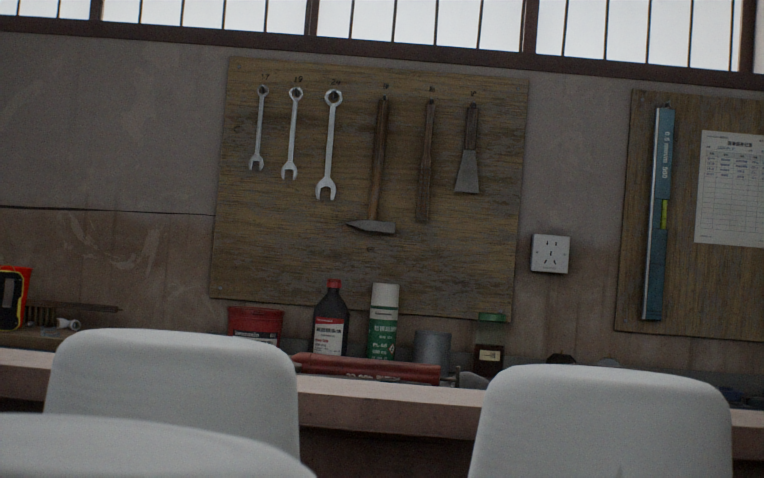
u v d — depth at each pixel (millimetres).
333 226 3298
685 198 3287
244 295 3298
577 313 3302
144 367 1075
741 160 3287
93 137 3327
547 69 3308
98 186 3325
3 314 2931
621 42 3490
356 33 3500
